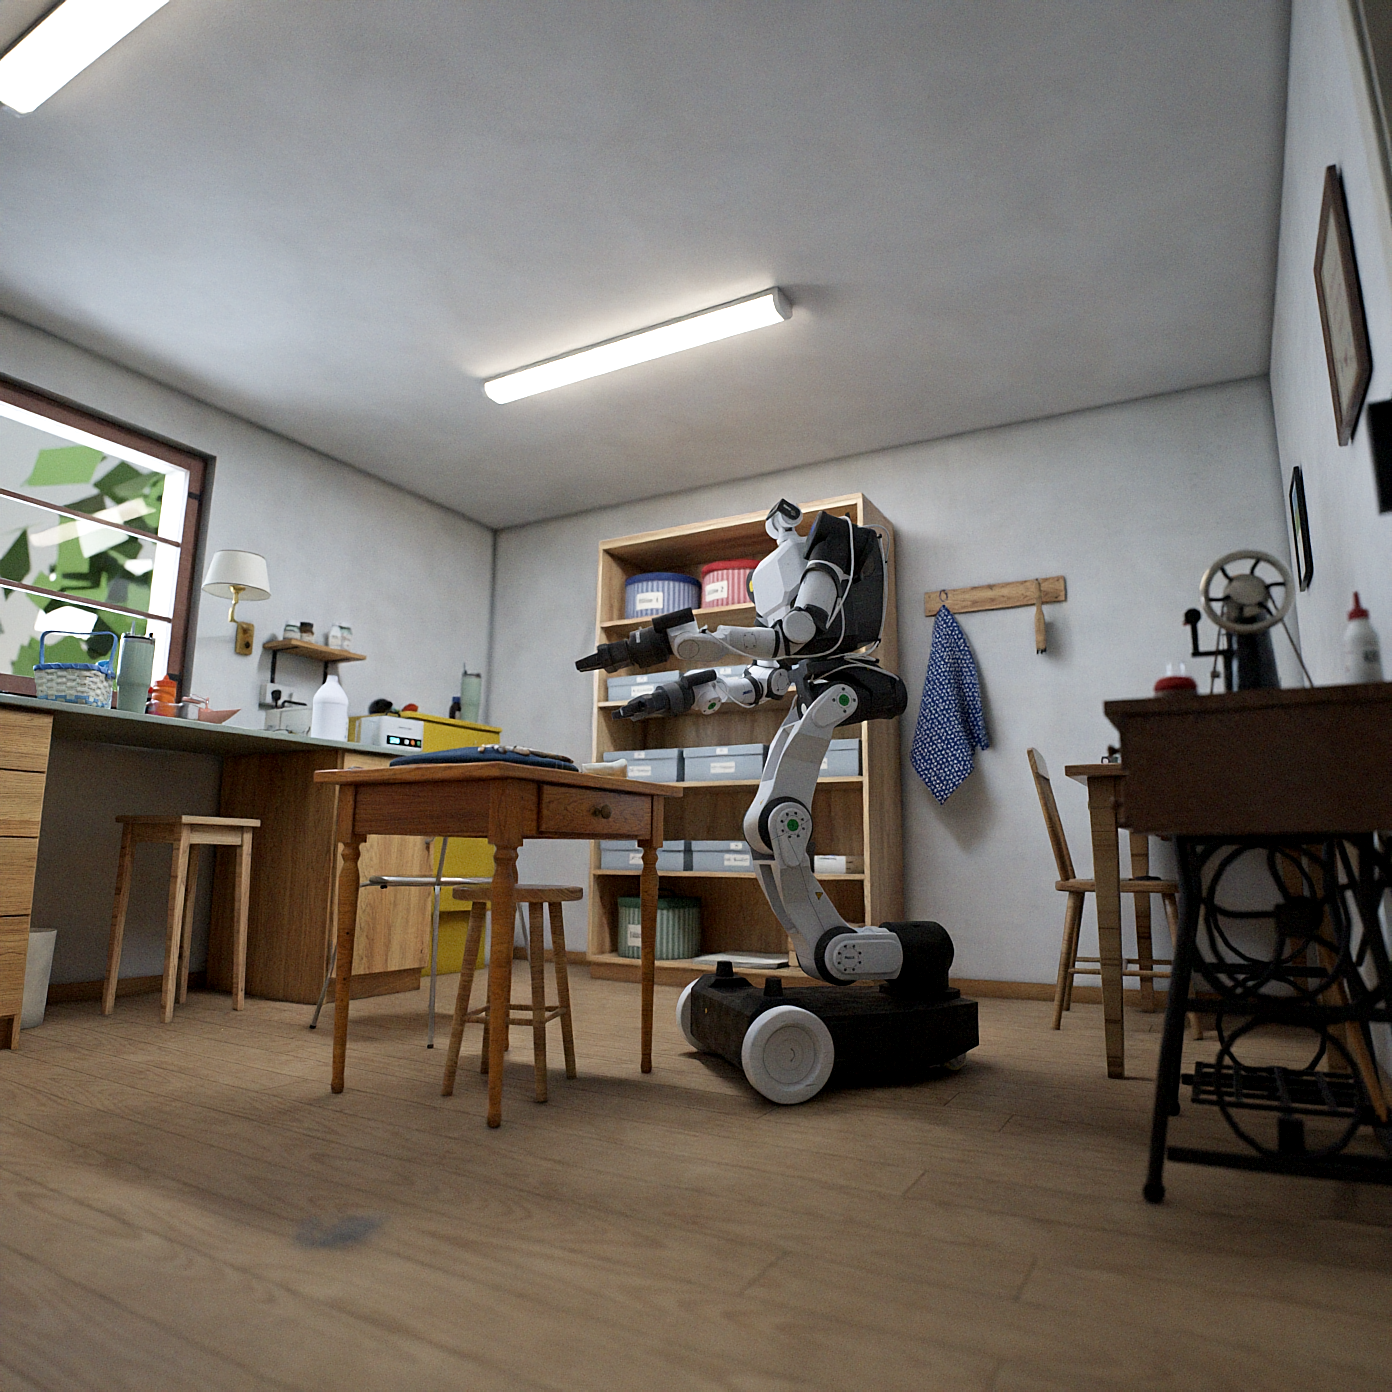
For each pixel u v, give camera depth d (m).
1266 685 1.491
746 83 2.086
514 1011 3.070
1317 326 2.054
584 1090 2.054
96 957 3.108
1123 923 3.290
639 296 2.928
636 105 2.154
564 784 1.995
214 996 3.220
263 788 3.419
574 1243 1.233
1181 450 3.434
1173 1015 1.401
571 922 4.461
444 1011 3.043
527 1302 1.062
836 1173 1.524
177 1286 1.065
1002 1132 1.750
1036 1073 2.232
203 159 2.310
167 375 3.406
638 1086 2.098
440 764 1.939
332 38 1.955
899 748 3.771
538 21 1.921
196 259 2.721
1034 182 2.386
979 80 2.062
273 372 3.395
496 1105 1.763
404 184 2.418
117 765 3.227
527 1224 1.295
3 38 1.915
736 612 3.863
